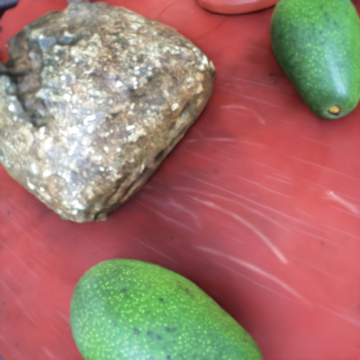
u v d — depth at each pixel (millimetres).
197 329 119
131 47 170
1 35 419
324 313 147
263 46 235
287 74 183
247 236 177
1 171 272
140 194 211
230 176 196
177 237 190
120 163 174
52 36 167
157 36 178
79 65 163
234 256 175
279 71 219
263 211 180
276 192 182
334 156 180
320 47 158
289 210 176
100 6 197
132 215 206
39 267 213
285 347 146
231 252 176
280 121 202
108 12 189
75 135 163
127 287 123
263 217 179
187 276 178
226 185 194
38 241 223
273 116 205
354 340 137
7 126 174
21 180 185
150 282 127
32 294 205
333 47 156
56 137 166
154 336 112
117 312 116
